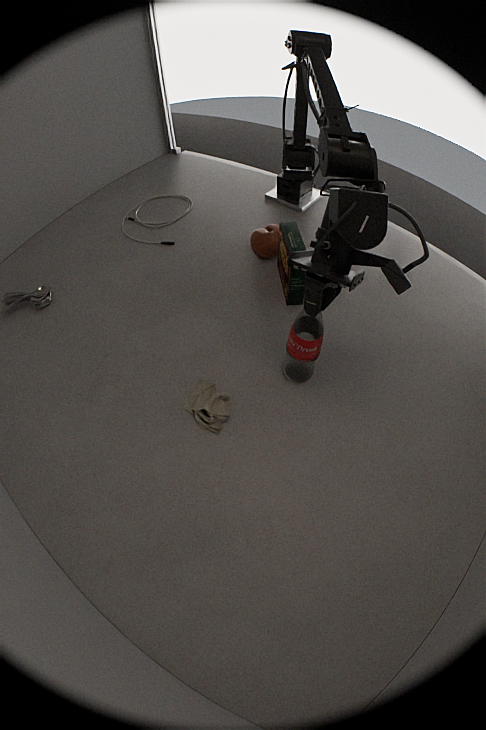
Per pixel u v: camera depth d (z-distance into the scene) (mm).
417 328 672
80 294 784
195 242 851
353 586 423
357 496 504
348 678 327
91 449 573
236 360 655
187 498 523
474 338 650
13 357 697
